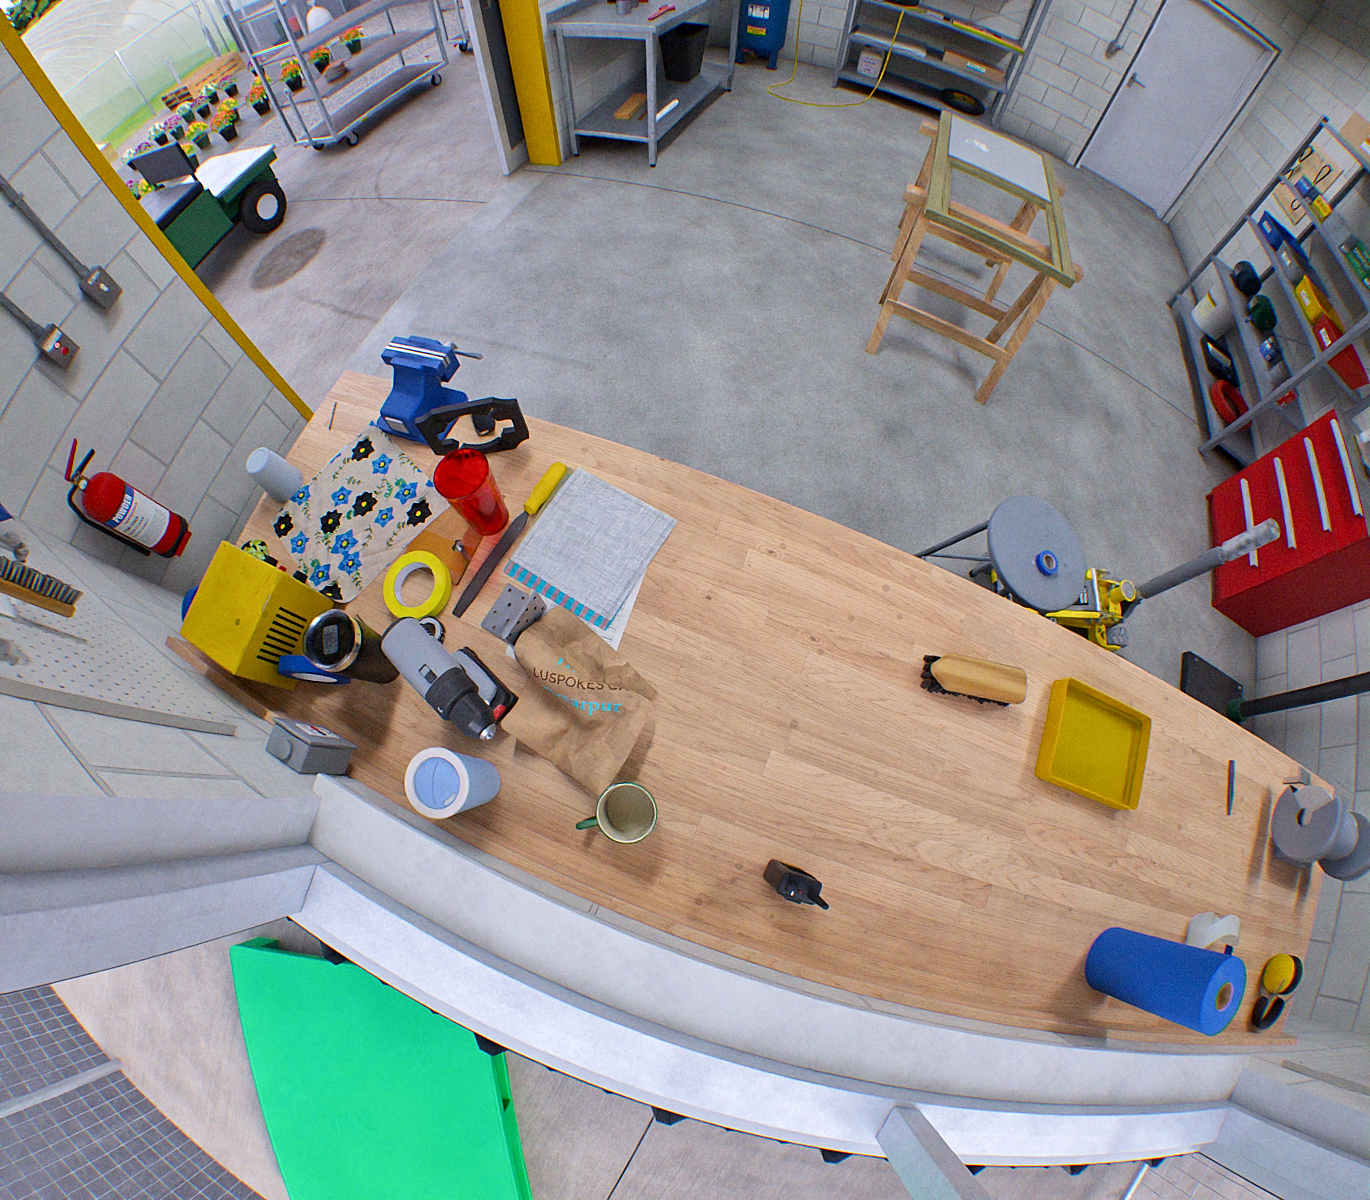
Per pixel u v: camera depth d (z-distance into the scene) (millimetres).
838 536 880
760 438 1958
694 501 896
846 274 2226
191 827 360
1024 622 840
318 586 858
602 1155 1302
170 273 983
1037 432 1997
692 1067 464
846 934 717
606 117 2387
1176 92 1718
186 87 3938
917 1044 489
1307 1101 249
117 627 612
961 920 715
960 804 764
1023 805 759
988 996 676
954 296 1907
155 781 337
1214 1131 358
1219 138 1755
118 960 240
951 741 790
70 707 325
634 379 2034
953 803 764
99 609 626
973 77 2347
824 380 2038
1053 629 836
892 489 1905
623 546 872
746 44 2810
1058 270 1304
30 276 576
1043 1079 459
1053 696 793
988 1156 441
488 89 1913
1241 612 1685
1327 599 1246
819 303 2163
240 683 795
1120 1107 425
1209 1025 396
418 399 876
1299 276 1199
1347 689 982
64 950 190
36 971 163
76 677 360
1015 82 2212
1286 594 1407
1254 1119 309
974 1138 419
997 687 759
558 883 687
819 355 2075
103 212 677
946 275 2257
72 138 465
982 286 2249
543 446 927
